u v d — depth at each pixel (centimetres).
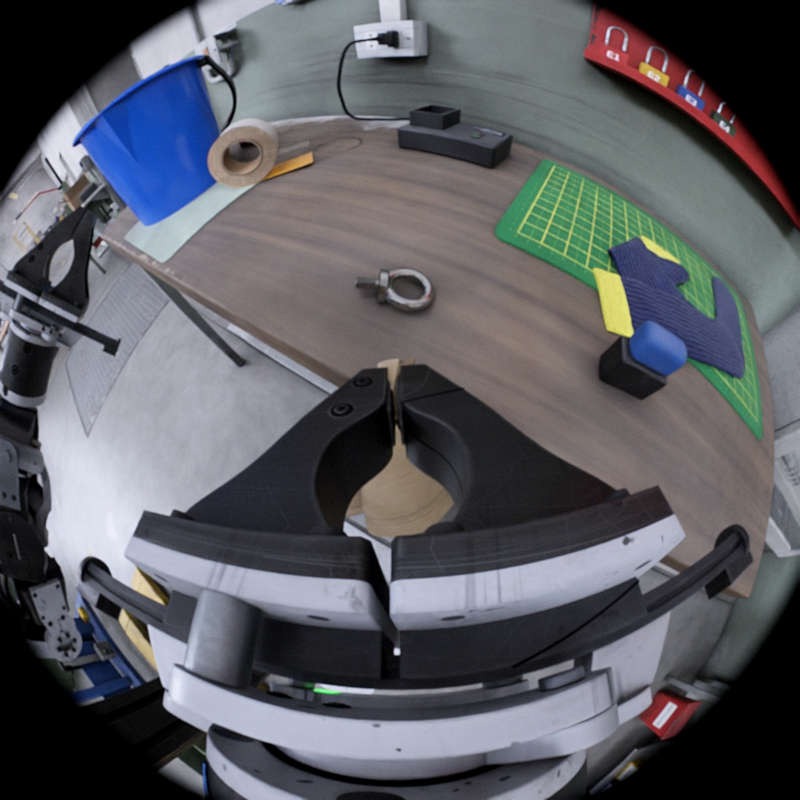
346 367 19.9
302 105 43.8
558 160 32.7
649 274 21.0
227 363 125.8
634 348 14.5
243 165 30.5
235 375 123.1
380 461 8.3
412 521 17.0
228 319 25.8
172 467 108.7
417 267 22.9
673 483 15.2
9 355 5.9
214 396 120.1
